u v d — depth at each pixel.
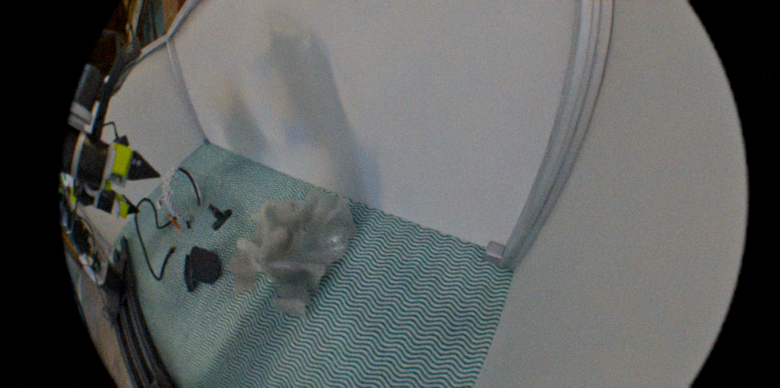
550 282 0.172
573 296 0.117
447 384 0.246
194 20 0.325
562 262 0.161
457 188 0.345
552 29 0.149
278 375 0.247
